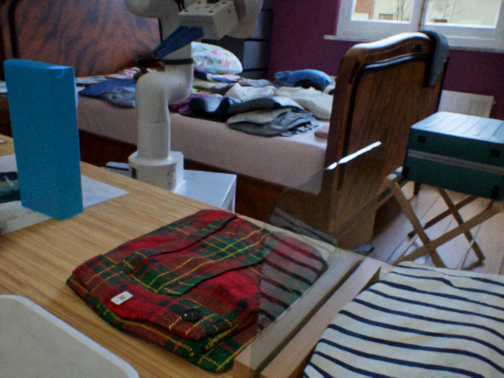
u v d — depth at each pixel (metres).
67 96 0.594
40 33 2.776
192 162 2.041
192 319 0.394
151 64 3.603
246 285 0.471
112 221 0.646
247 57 4.067
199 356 0.384
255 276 0.500
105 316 0.435
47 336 0.384
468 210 2.939
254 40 4.406
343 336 0.385
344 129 1.609
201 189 1.132
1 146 0.960
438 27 3.542
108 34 3.192
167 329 0.399
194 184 1.164
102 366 0.347
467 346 0.344
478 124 1.903
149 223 0.648
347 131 1.618
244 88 2.466
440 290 0.442
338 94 1.544
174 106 2.132
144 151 1.060
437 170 1.723
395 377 0.327
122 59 3.350
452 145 1.669
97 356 0.350
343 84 1.531
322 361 0.357
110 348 0.398
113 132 2.355
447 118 1.996
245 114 1.955
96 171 0.849
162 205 0.715
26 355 0.379
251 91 2.458
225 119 2.077
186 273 0.485
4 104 2.541
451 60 3.505
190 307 0.414
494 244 2.465
